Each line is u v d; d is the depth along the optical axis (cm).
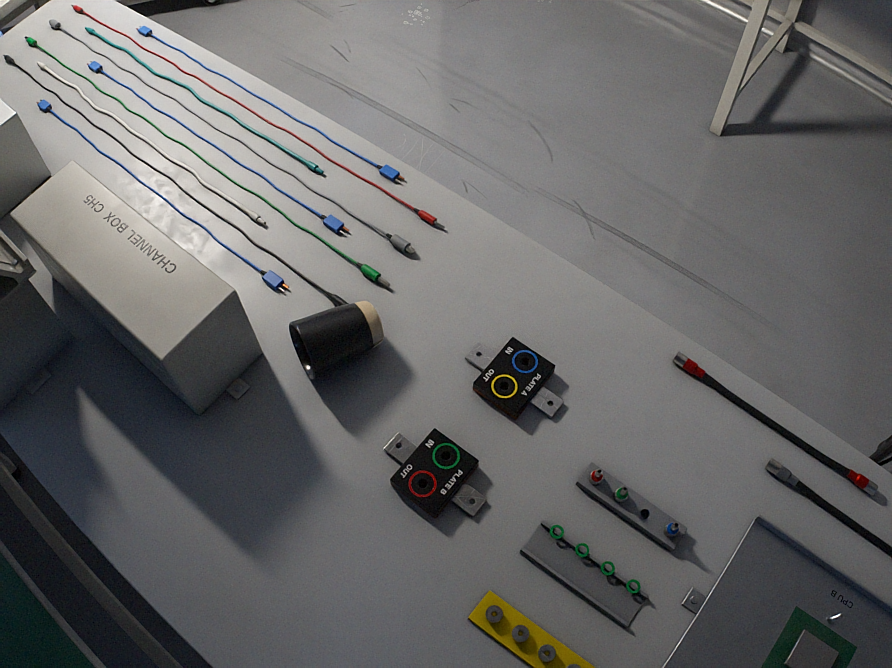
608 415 91.8
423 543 83.8
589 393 93.3
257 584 81.2
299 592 80.8
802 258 202.5
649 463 88.5
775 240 205.7
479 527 84.8
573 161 220.1
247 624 78.8
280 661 76.8
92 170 113.5
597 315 99.1
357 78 239.3
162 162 113.9
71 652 76.1
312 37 251.1
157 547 83.1
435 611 79.8
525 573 82.0
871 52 230.7
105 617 152.6
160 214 108.4
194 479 87.5
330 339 89.4
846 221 209.9
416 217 107.6
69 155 115.5
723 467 88.1
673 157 221.5
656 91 236.8
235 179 111.7
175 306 82.3
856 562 81.2
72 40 132.2
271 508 85.8
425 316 99.1
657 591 80.6
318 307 99.9
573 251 203.2
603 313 99.3
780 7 244.4
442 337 97.5
